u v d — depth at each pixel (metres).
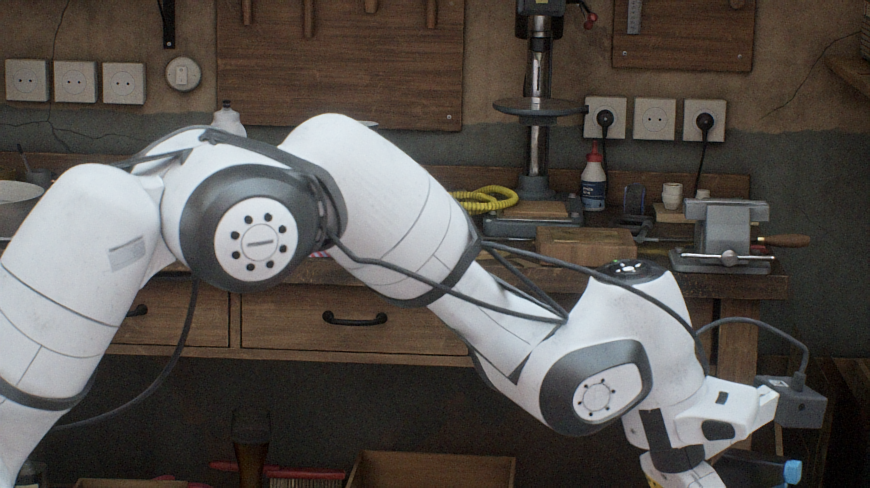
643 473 3.838
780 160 3.679
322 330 3.225
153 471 3.888
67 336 1.425
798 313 3.746
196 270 1.428
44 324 1.417
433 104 3.668
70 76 3.674
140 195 1.444
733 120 3.665
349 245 1.520
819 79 3.639
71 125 3.731
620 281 1.576
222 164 1.440
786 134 3.667
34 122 3.733
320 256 3.167
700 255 3.039
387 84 3.664
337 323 3.177
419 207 1.525
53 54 3.700
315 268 3.154
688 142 3.679
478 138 3.697
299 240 1.431
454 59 3.646
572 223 3.346
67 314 1.420
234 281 1.418
